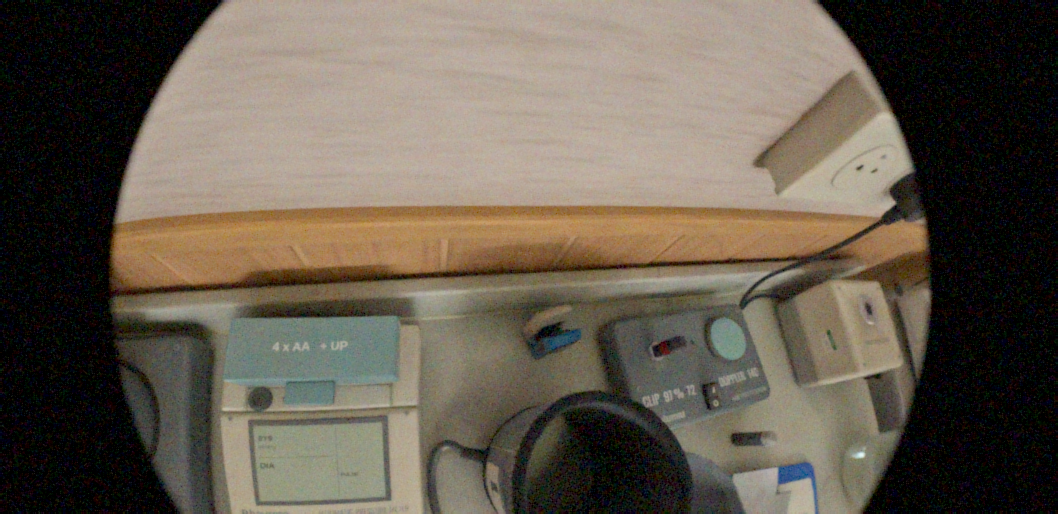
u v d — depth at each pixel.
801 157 0.193
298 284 0.280
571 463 0.314
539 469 0.307
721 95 0.169
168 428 0.221
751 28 0.133
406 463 0.245
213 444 0.257
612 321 0.378
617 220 0.255
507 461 0.209
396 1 0.110
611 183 0.230
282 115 0.143
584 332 0.367
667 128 0.189
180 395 0.232
